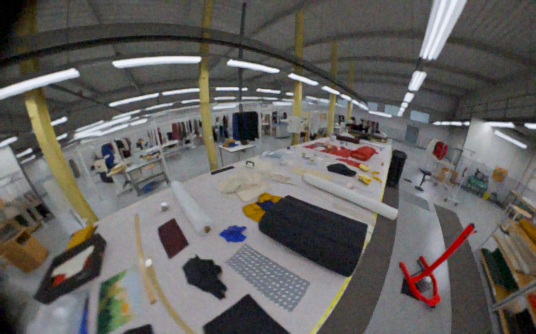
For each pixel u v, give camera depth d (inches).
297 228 25.20
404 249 57.22
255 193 45.48
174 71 240.96
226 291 17.59
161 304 11.12
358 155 81.82
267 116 505.36
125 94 198.16
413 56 168.08
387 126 489.55
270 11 120.09
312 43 225.50
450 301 22.68
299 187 51.18
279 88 768.94
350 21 131.34
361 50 231.56
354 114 569.28
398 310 30.06
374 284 43.44
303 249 22.91
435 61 141.17
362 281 45.88
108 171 75.33
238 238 28.72
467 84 139.12
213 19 110.71
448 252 27.86
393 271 47.19
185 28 44.69
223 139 260.96
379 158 90.64
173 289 14.61
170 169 149.08
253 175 51.88
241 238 28.91
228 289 18.02
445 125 310.75
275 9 115.87
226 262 22.98
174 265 19.10
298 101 185.74
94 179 104.69
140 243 20.01
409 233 66.95
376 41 172.35
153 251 19.98
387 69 300.20
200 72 81.88
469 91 152.64
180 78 340.99
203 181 52.74
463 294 21.41
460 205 84.23
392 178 117.06
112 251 14.05
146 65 154.27
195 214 27.84
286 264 24.20
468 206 80.24
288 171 63.51
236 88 190.63
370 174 63.87
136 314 7.05
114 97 167.72
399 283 40.83
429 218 76.06
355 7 93.83
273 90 252.70
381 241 64.91
